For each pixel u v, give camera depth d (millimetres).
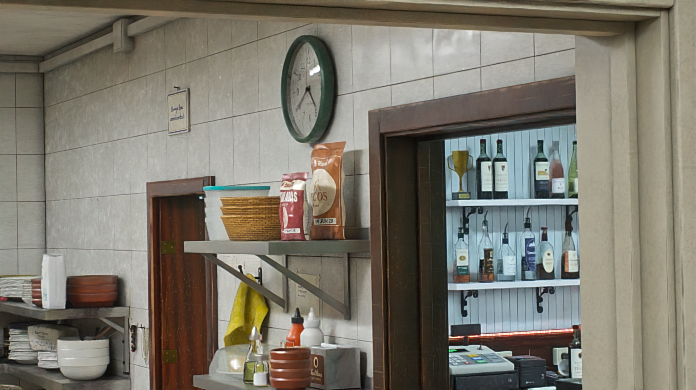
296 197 3505
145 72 5124
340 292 3713
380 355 3482
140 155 5183
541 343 7459
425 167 3508
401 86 3407
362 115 3592
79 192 5905
